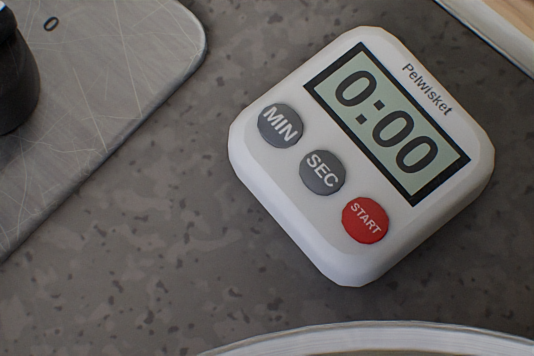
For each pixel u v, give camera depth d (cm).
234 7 51.7
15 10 51.1
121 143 49.7
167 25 50.8
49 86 50.1
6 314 48.0
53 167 49.1
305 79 48.7
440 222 48.0
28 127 49.6
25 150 49.3
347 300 48.1
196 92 50.6
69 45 50.6
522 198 49.3
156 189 49.5
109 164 49.8
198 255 48.7
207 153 49.9
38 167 49.1
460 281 48.3
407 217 47.1
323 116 48.2
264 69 50.9
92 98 49.9
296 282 48.3
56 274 48.5
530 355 35.4
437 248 48.7
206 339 47.7
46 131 49.5
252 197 49.3
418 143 47.8
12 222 48.5
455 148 47.8
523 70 51.0
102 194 49.4
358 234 46.7
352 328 35.6
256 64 51.0
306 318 47.9
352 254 46.7
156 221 49.1
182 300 48.2
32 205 48.7
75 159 49.2
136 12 51.0
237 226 49.0
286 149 47.9
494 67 50.9
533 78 50.9
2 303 48.2
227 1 51.8
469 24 51.5
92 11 51.0
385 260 46.9
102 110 49.8
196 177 49.6
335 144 47.9
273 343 35.5
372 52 49.0
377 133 48.0
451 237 48.8
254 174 47.7
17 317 48.0
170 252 48.7
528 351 35.4
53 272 48.5
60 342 47.7
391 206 47.2
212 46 51.2
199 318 47.9
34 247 48.8
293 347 35.6
